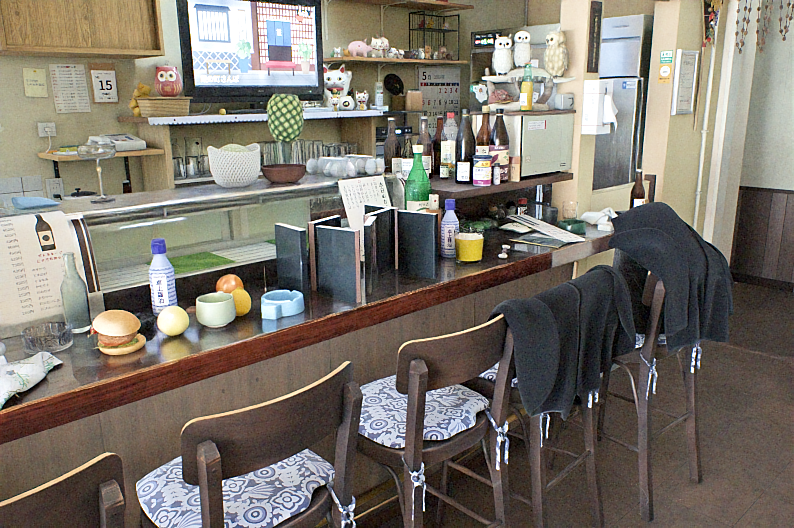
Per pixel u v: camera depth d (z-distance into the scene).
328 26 3.823
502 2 4.825
